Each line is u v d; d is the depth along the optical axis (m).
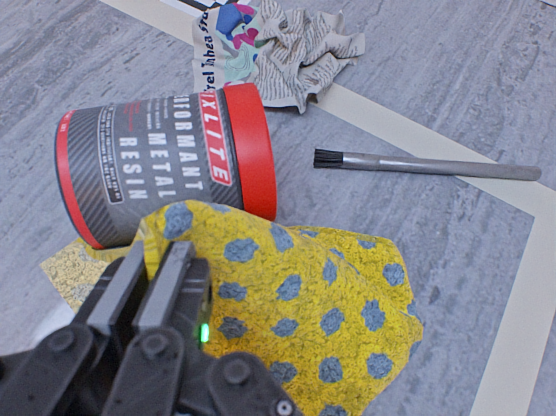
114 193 0.160
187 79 0.268
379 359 0.175
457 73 0.281
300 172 0.242
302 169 0.242
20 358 0.080
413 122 0.261
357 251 0.209
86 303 0.096
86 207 0.160
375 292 0.179
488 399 0.192
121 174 0.159
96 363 0.080
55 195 0.228
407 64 0.283
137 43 0.280
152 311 0.088
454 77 0.280
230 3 0.276
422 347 0.202
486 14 0.309
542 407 0.192
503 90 0.277
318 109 0.262
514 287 0.217
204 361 0.080
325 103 0.264
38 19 0.286
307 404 0.174
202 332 0.098
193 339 0.085
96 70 0.268
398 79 0.276
